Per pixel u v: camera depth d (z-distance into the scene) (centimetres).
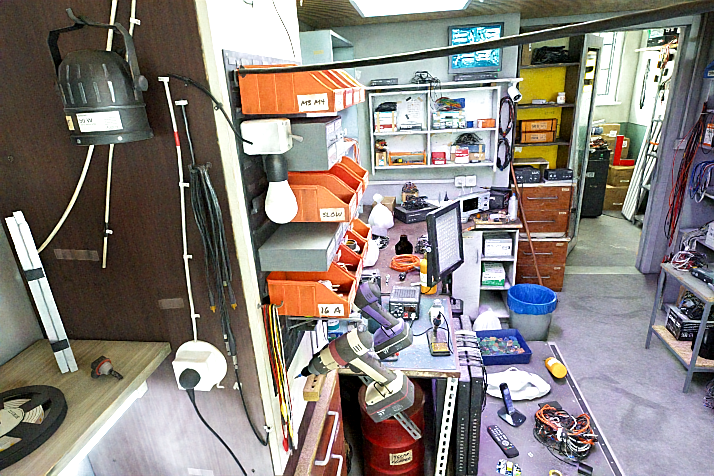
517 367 264.4
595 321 337.7
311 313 83.0
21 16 65.7
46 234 79.5
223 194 71.9
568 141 353.3
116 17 63.9
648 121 575.4
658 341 308.5
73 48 66.4
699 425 234.8
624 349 302.0
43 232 79.4
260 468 94.3
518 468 196.2
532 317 293.1
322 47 226.8
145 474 100.0
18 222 68.2
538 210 360.8
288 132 73.4
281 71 59.5
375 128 332.5
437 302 185.3
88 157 71.7
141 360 79.1
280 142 71.3
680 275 263.2
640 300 364.1
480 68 311.0
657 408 248.2
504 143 338.6
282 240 83.3
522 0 260.4
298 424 106.8
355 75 315.2
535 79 362.8
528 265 379.4
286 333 96.4
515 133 353.0
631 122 621.0
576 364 289.5
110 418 68.0
